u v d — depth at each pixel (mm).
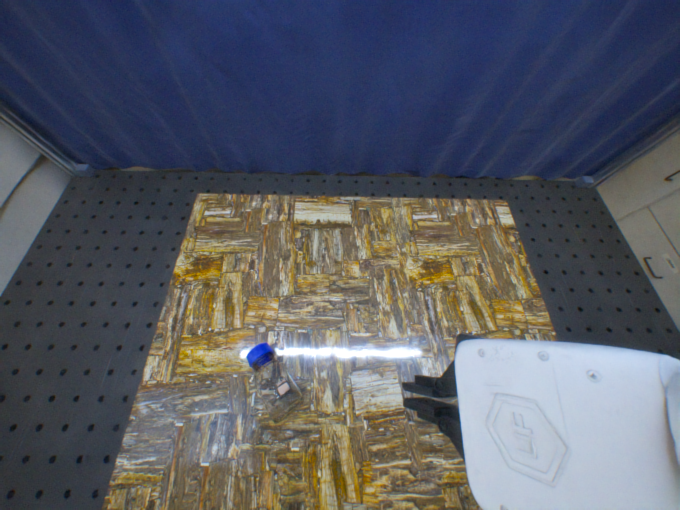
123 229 675
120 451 467
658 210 1094
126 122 625
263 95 562
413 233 693
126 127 637
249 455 470
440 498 450
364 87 543
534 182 788
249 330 568
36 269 620
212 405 503
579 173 774
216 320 576
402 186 767
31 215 789
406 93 553
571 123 617
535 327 589
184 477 453
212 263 638
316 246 667
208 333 563
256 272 630
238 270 631
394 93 558
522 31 456
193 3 417
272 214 708
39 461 459
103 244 654
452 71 518
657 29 447
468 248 677
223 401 507
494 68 508
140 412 495
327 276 631
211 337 560
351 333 571
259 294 606
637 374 105
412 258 659
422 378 225
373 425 496
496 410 147
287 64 502
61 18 439
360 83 538
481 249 676
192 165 747
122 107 588
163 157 731
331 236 682
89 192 726
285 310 590
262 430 487
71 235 663
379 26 447
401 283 628
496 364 153
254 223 693
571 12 424
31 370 523
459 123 618
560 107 584
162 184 746
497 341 158
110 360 535
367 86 541
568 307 613
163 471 456
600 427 109
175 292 602
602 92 548
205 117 606
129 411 496
